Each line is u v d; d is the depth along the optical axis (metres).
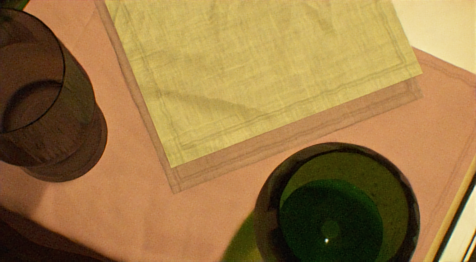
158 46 0.917
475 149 0.906
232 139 0.906
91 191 0.903
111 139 0.909
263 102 0.910
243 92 0.911
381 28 0.918
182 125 0.908
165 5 0.922
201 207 0.901
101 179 0.905
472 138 0.908
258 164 0.906
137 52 0.917
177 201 0.902
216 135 0.907
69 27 0.922
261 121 0.908
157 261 0.895
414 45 0.919
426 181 0.903
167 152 0.905
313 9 0.920
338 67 0.914
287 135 0.908
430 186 0.902
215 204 0.902
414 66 0.914
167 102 0.911
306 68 0.914
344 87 0.911
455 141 0.907
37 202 0.901
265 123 0.908
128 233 0.898
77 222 0.899
